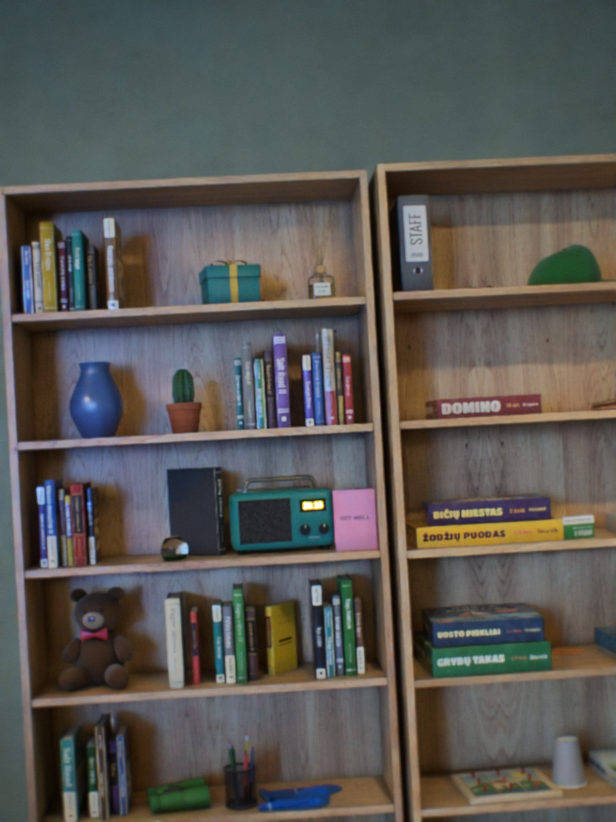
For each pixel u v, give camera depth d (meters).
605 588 3.396
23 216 3.320
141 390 3.351
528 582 3.387
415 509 3.377
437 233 3.396
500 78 3.435
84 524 3.098
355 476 3.372
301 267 3.377
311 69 3.412
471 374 3.392
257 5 3.409
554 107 3.440
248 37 3.406
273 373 3.368
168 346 3.357
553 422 3.399
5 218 3.064
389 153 3.417
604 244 3.416
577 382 3.404
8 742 3.337
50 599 3.328
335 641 3.157
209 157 3.394
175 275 3.361
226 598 3.349
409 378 3.384
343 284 3.381
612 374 3.409
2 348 3.358
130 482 3.344
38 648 3.194
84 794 3.218
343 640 3.162
